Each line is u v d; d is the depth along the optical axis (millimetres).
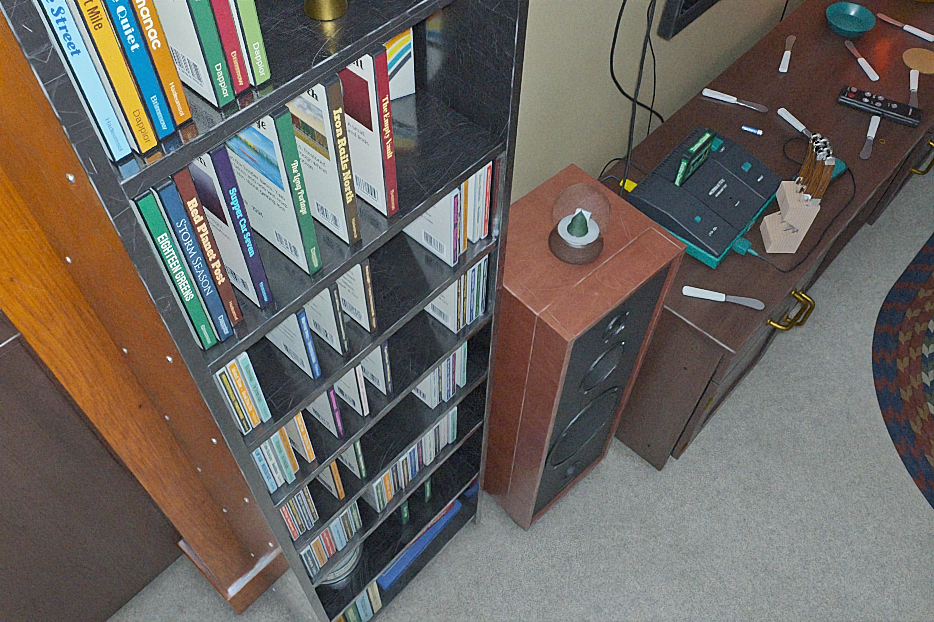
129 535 1524
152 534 1586
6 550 1276
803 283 1635
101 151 464
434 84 866
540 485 1600
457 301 1022
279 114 578
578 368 1262
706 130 1622
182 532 1296
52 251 780
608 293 1164
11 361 1060
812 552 1758
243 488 895
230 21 501
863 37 1934
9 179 695
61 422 1201
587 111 1580
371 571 1428
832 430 1935
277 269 735
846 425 1943
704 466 1873
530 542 1759
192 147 520
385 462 1142
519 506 1674
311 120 648
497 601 1684
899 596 1705
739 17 1934
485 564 1729
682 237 1499
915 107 1754
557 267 1190
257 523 1028
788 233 1492
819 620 1673
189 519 1289
